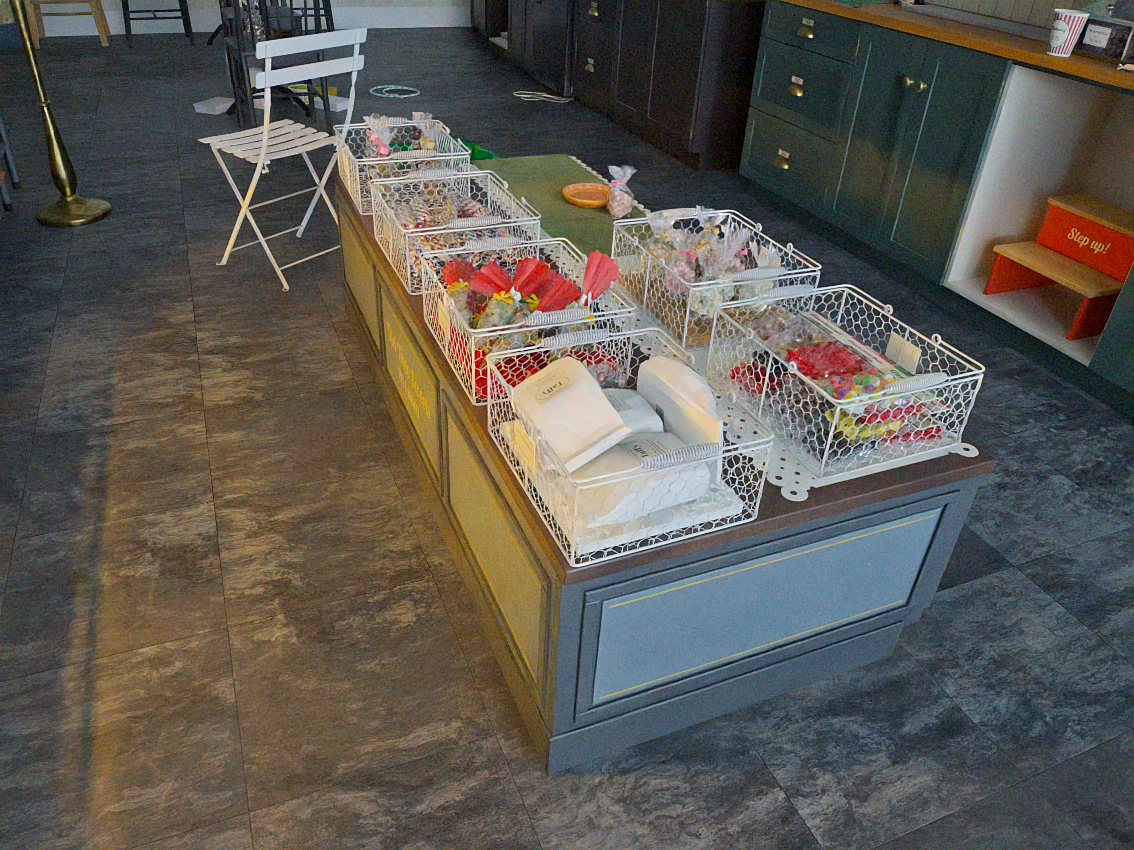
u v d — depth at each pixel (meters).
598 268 1.517
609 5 4.608
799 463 1.348
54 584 1.666
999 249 2.707
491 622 1.547
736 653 1.399
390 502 1.934
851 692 1.541
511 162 2.632
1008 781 1.397
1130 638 1.683
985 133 2.607
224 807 1.294
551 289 1.508
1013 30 2.677
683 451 1.086
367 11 7.269
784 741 1.446
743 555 1.255
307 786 1.332
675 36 4.049
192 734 1.399
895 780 1.391
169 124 4.495
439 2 7.467
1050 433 2.319
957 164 2.737
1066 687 1.571
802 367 1.403
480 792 1.339
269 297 2.791
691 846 1.280
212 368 2.393
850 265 3.272
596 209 2.305
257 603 1.653
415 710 1.464
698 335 1.660
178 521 1.843
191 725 1.414
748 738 1.448
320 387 2.335
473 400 1.439
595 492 1.063
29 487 1.913
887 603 1.509
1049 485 2.113
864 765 1.413
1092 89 2.663
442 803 1.320
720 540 1.209
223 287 2.839
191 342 2.513
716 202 3.823
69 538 1.779
